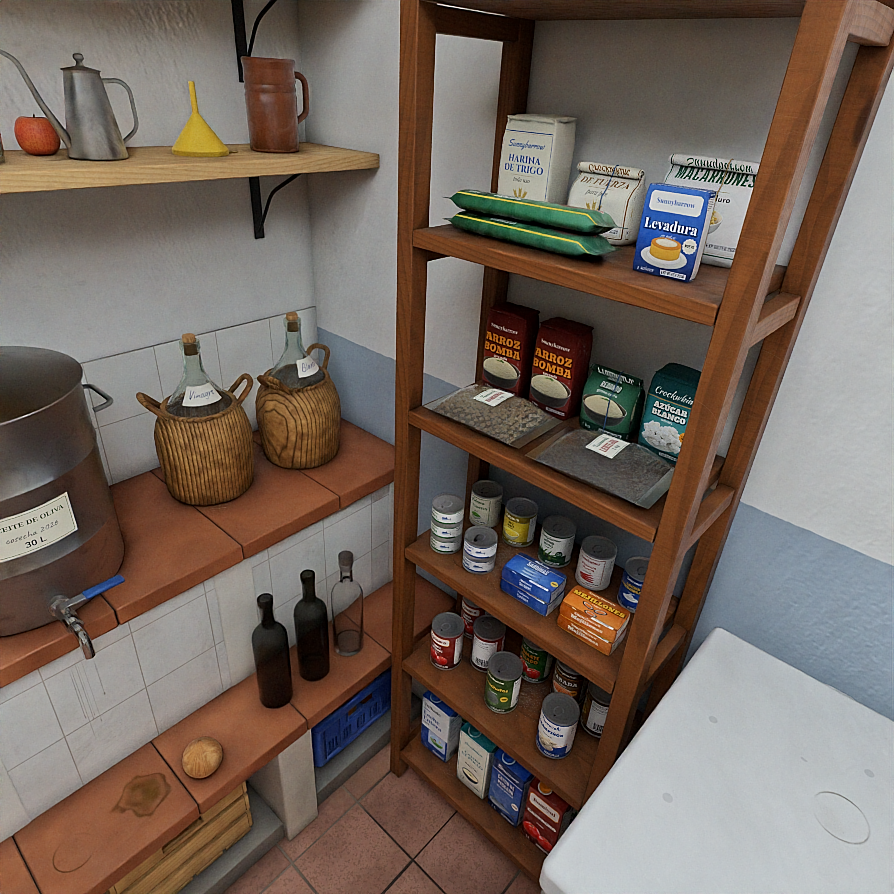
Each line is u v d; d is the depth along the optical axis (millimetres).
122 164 1017
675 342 1059
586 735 1339
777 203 645
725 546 1127
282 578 1437
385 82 1283
